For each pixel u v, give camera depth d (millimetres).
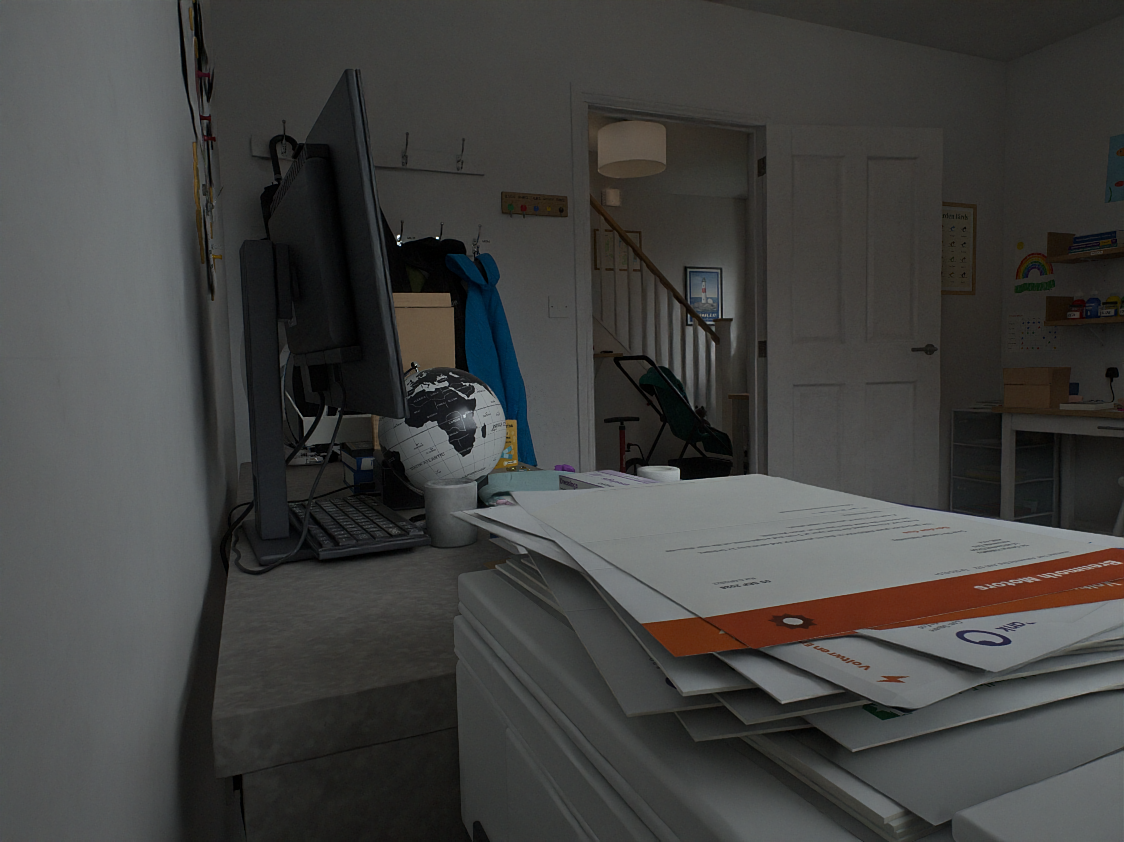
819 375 3286
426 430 897
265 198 2303
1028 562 311
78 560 254
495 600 407
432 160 2644
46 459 223
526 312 2838
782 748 230
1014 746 227
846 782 211
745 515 422
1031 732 235
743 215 6850
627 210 6371
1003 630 238
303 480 1426
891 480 3374
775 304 3233
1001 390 3914
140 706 360
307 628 602
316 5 2477
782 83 3248
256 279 847
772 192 3195
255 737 460
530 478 1163
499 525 421
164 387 534
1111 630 248
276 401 864
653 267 5423
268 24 2423
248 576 761
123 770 310
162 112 634
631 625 276
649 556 338
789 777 227
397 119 2604
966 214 3731
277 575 762
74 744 236
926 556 326
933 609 257
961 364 3794
